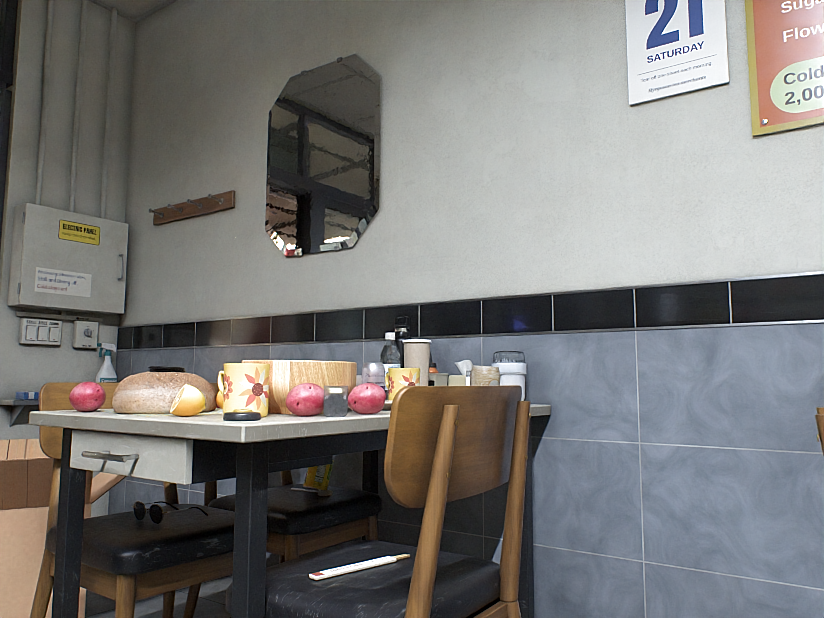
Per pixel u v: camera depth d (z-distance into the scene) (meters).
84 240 3.208
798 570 1.622
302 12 2.864
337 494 2.078
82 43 3.345
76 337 3.237
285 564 1.291
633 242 1.940
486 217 2.236
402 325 2.118
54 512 1.688
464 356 2.226
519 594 1.929
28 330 3.051
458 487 1.125
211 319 3.008
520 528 1.282
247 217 2.947
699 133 1.862
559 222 2.081
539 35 2.184
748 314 1.739
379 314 2.453
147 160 3.448
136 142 3.525
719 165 1.823
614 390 1.924
